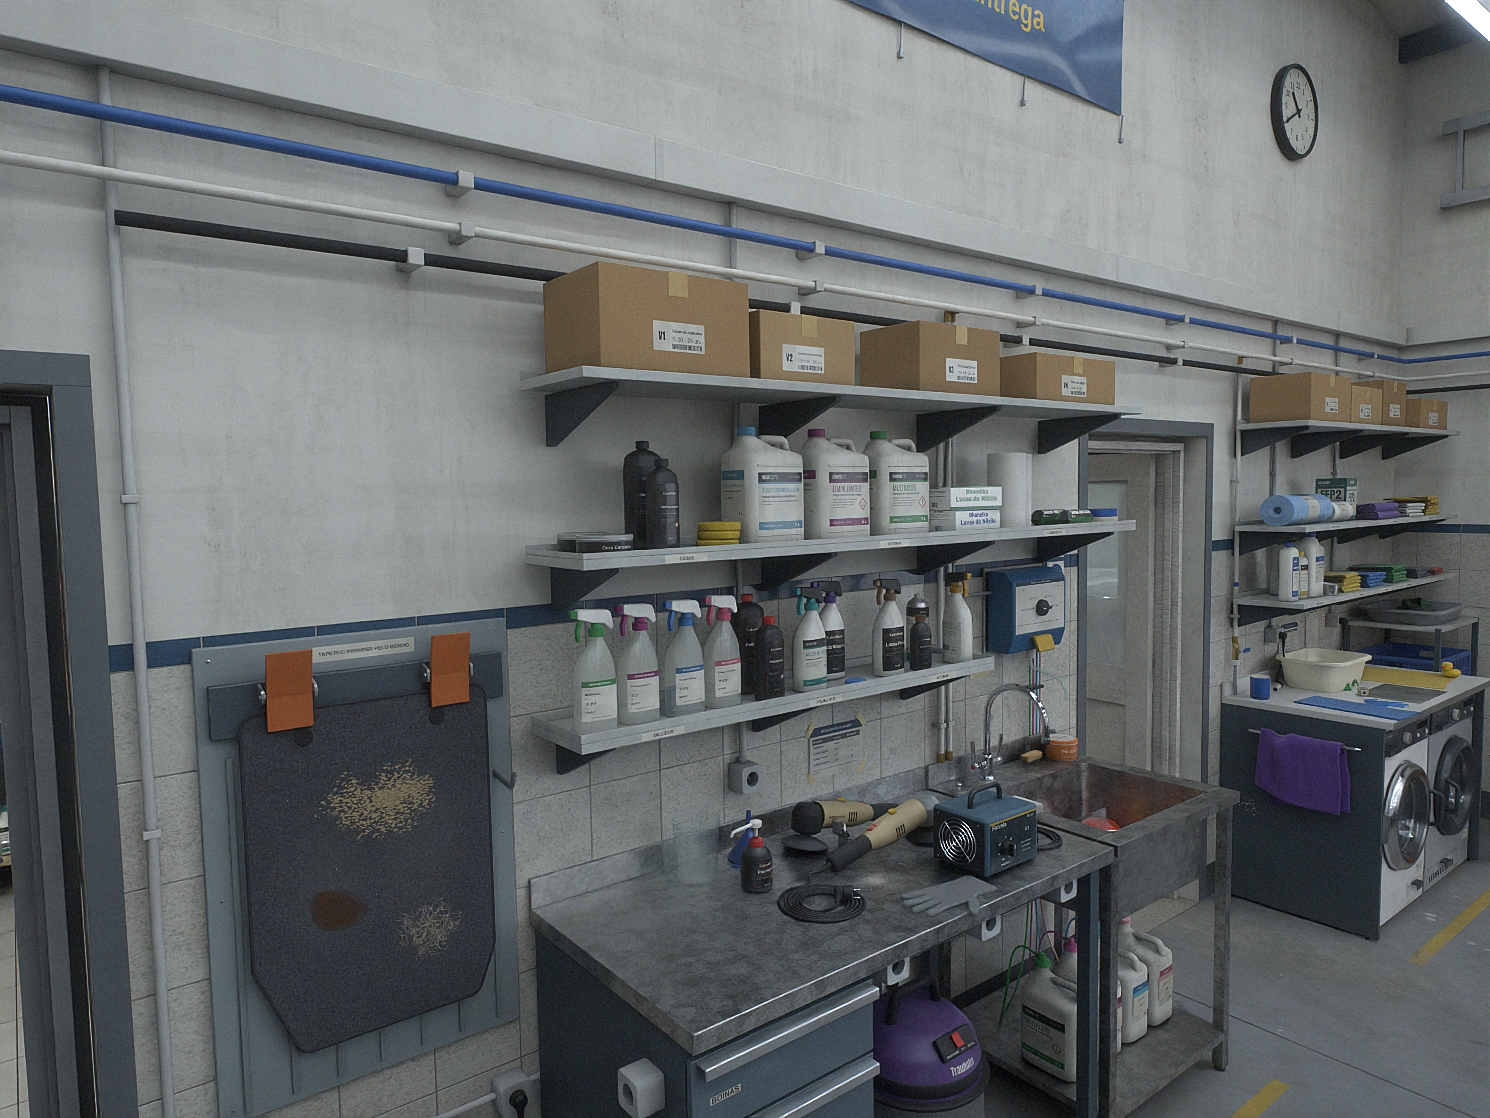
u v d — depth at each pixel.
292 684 1.772
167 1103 1.721
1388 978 3.501
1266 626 4.455
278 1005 1.805
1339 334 4.765
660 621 2.366
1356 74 4.807
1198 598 4.087
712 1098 1.708
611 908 2.163
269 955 1.791
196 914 1.762
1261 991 3.428
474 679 2.029
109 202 1.609
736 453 2.241
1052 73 3.223
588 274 1.892
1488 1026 3.183
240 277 1.760
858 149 2.709
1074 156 3.352
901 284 2.842
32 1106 1.778
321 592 1.872
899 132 2.808
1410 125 5.212
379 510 1.934
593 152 2.128
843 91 2.664
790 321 2.183
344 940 1.875
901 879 2.294
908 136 2.833
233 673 1.762
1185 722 4.164
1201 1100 2.829
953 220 2.882
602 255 2.144
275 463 1.811
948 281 2.971
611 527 2.268
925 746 3.002
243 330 1.767
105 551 1.651
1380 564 4.806
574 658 2.223
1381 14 4.956
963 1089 2.231
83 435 1.619
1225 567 4.179
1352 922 3.833
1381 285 5.131
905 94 2.817
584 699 1.988
